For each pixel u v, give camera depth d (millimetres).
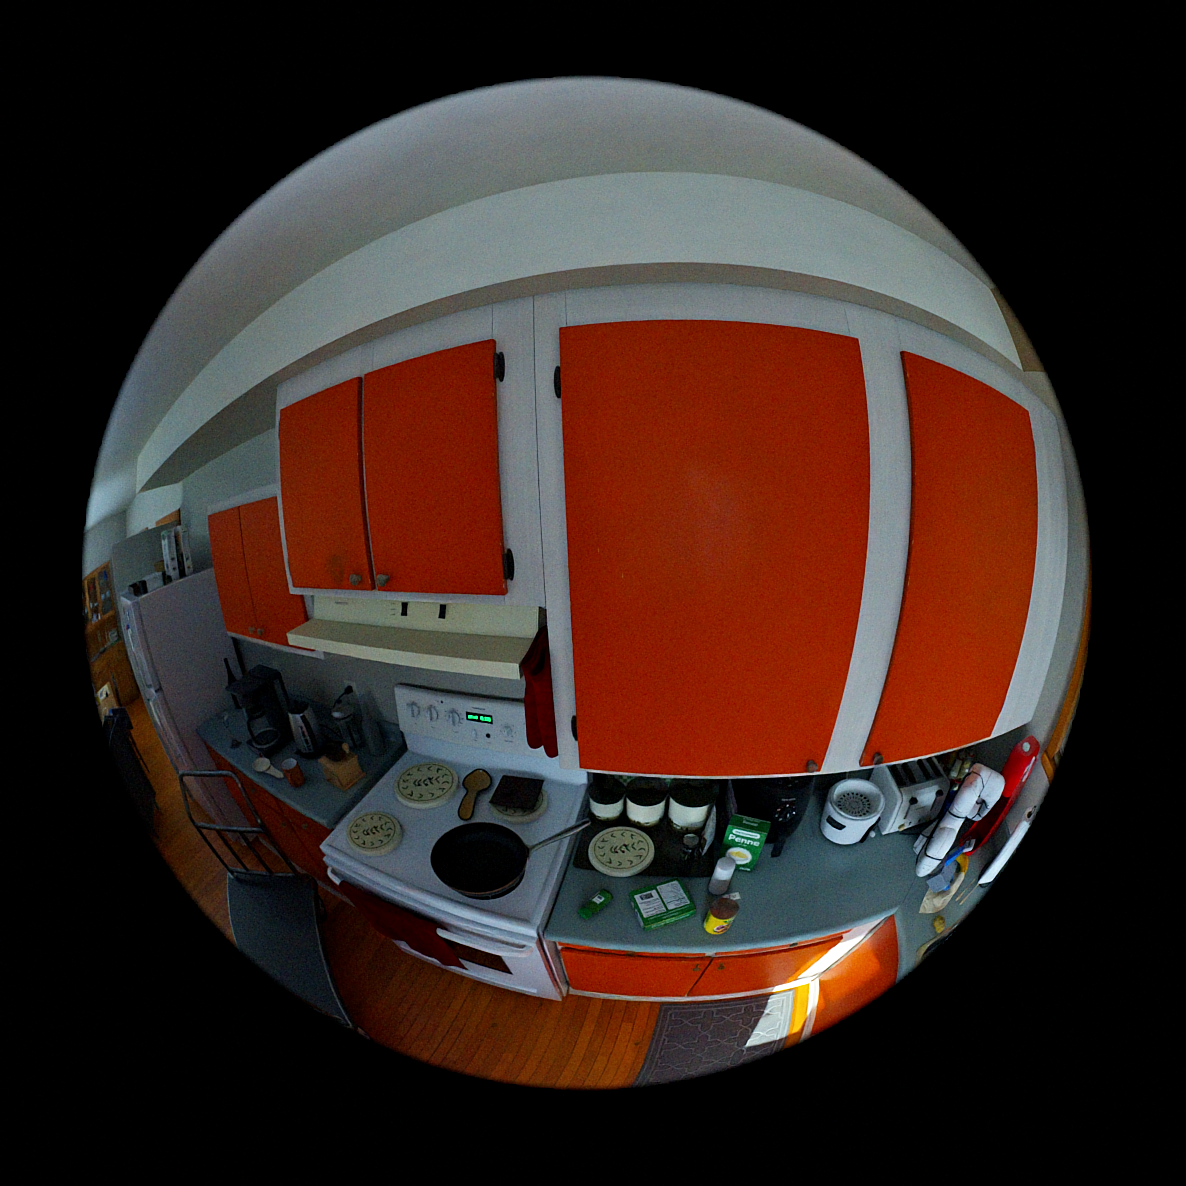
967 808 499
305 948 744
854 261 428
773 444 630
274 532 1053
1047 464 416
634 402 662
